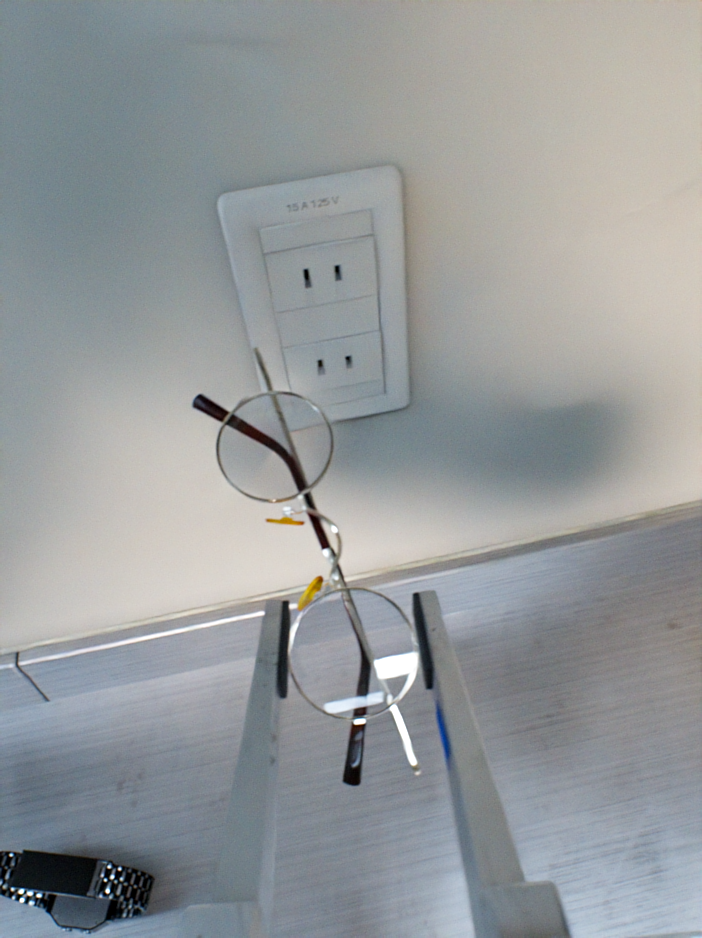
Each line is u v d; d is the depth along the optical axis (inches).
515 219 11.65
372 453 14.94
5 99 9.00
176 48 8.97
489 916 4.93
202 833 16.01
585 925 14.20
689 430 16.43
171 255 10.95
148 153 9.81
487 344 13.43
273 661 7.53
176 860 15.68
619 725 16.85
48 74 8.89
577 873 14.83
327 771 16.72
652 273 12.98
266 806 5.95
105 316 11.47
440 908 14.62
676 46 10.13
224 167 10.15
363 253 11.21
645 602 18.99
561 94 10.32
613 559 18.87
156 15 8.67
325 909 14.79
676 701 17.11
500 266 12.24
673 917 14.15
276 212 10.51
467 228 11.60
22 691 17.94
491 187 11.16
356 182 10.43
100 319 11.49
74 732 17.90
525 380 14.29
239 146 9.98
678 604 18.87
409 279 12.08
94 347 11.84
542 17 9.53
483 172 10.96
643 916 14.21
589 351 14.06
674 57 10.24
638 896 14.45
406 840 15.56
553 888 5.07
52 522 14.58
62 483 13.86
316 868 15.33
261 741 6.55
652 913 14.23
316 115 9.88
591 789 15.93
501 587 18.78
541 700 17.43
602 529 18.31
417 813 15.92
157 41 8.87
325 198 10.49
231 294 11.63
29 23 8.47
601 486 17.32
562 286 12.80
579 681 17.67
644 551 18.89
